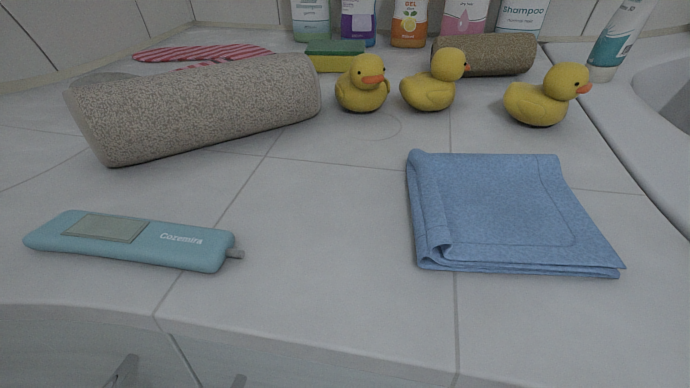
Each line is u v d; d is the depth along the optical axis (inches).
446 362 8.48
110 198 13.27
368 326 9.20
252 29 31.19
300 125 17.64
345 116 18.38
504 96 17.44
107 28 24.49
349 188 13.69
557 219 11.73
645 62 23.50
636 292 10.05
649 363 8.64
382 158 15.31
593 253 10.51
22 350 12.22
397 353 8.65
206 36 29.58
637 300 9.86
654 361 8.69
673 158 15.09
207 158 15.34
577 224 11.48
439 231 10.40
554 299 9.82
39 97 19.74
